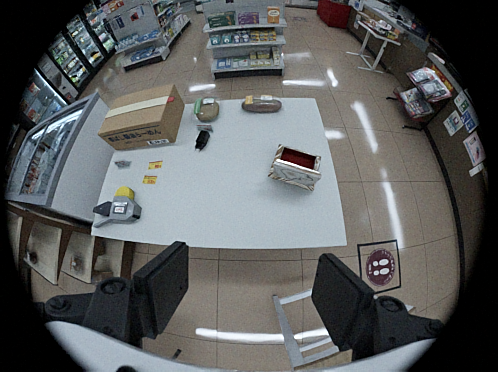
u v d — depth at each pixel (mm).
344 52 2064
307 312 948
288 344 413
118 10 1411
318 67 1882
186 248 83
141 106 528
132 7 1454
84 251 780
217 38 1439
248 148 563
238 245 448
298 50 2084
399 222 1097
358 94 1653
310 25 2558
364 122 1487
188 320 977
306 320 928
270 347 876
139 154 597
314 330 894
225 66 1734
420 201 1133
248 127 598
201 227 474
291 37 2290
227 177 528
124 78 2252
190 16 3387
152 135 553
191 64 2113
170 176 547
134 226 489
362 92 1667
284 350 859
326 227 446
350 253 1064
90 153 690
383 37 1314
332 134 1450
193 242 459
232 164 544
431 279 867
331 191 484
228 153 562
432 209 1088
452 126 951
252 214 477
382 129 1444
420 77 1052
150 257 1161
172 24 2532
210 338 923
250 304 1002
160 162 571
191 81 1927
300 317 940
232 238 456
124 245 1087
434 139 1249
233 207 490
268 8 1128
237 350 881
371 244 1067
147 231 480
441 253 927
